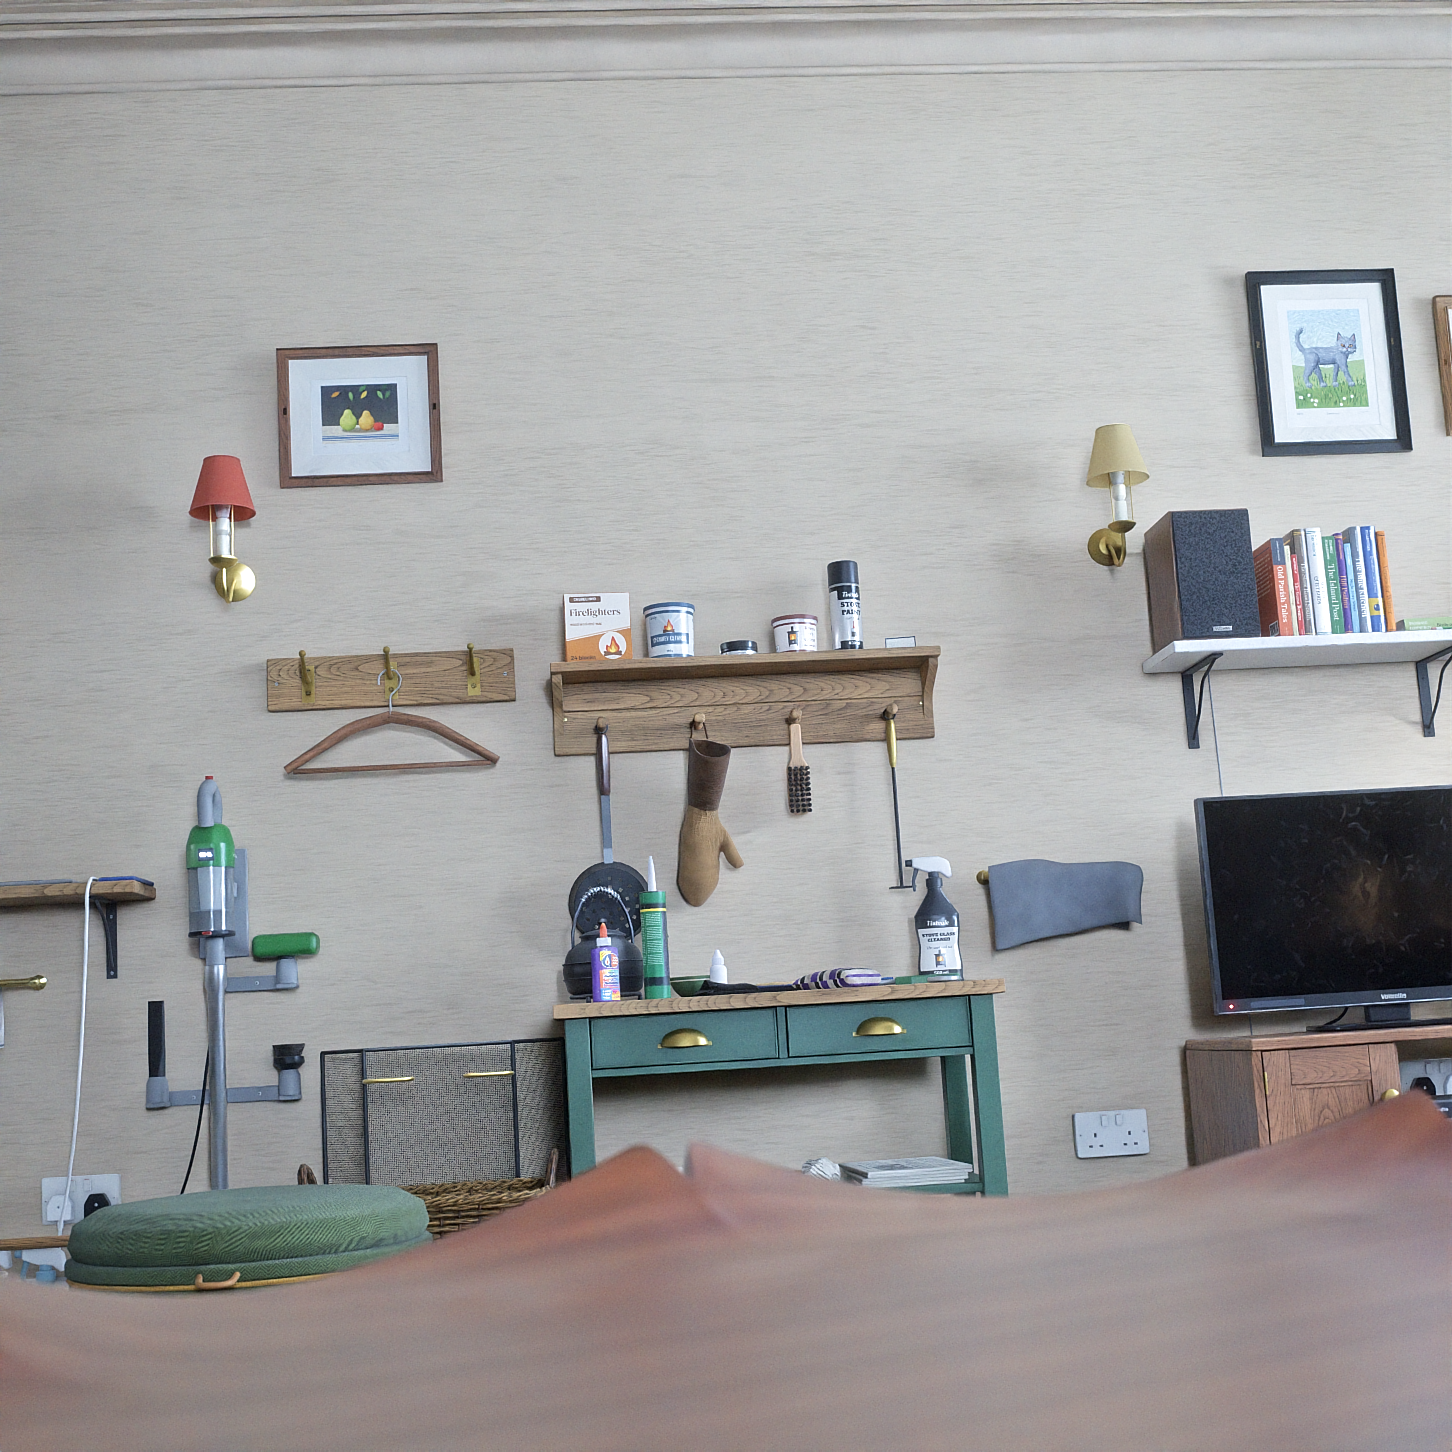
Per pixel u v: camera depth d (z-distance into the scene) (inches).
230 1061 151.44
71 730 154.73
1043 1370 16.39
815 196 166.93
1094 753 160.66
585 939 148.94
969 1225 27.50
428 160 164.87
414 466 160.03
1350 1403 14.22
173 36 163.16
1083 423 165.34
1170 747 161.23
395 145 164.87
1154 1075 156.64
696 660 153.43
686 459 162.20
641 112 167.02
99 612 156.45
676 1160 152.74
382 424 160.24
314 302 162.06
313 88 165.18
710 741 156.09
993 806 159.29
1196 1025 157.56
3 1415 16.12
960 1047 140.59
